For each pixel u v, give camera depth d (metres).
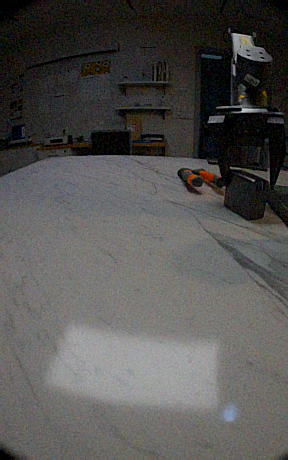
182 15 2.006
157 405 0.098
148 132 2.942
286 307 0.159
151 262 0.218
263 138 0.334
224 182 0.335
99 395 0.102
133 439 0.079
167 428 0.085
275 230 0.284
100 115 2.894
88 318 0.154
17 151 2.688
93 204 0.351
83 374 0.113
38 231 0.269
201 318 0.156
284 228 0.291
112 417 0.090
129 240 0.254
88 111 2.879
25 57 2.488
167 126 2.878
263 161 2.890
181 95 2.667
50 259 0.216
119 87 2.695
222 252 0.235
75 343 0.133
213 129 0.321
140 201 0.364
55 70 2.608
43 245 0.239
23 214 0.317
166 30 2.236
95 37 2.348
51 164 0.679
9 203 0.362
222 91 5.542
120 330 0.146
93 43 2.396
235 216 0.321
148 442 0.077
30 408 0.086
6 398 0.087
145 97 2.731
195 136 2.881
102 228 0.279
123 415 0.092
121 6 1.754
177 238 0.260
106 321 0.152
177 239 0.258
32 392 0.095
